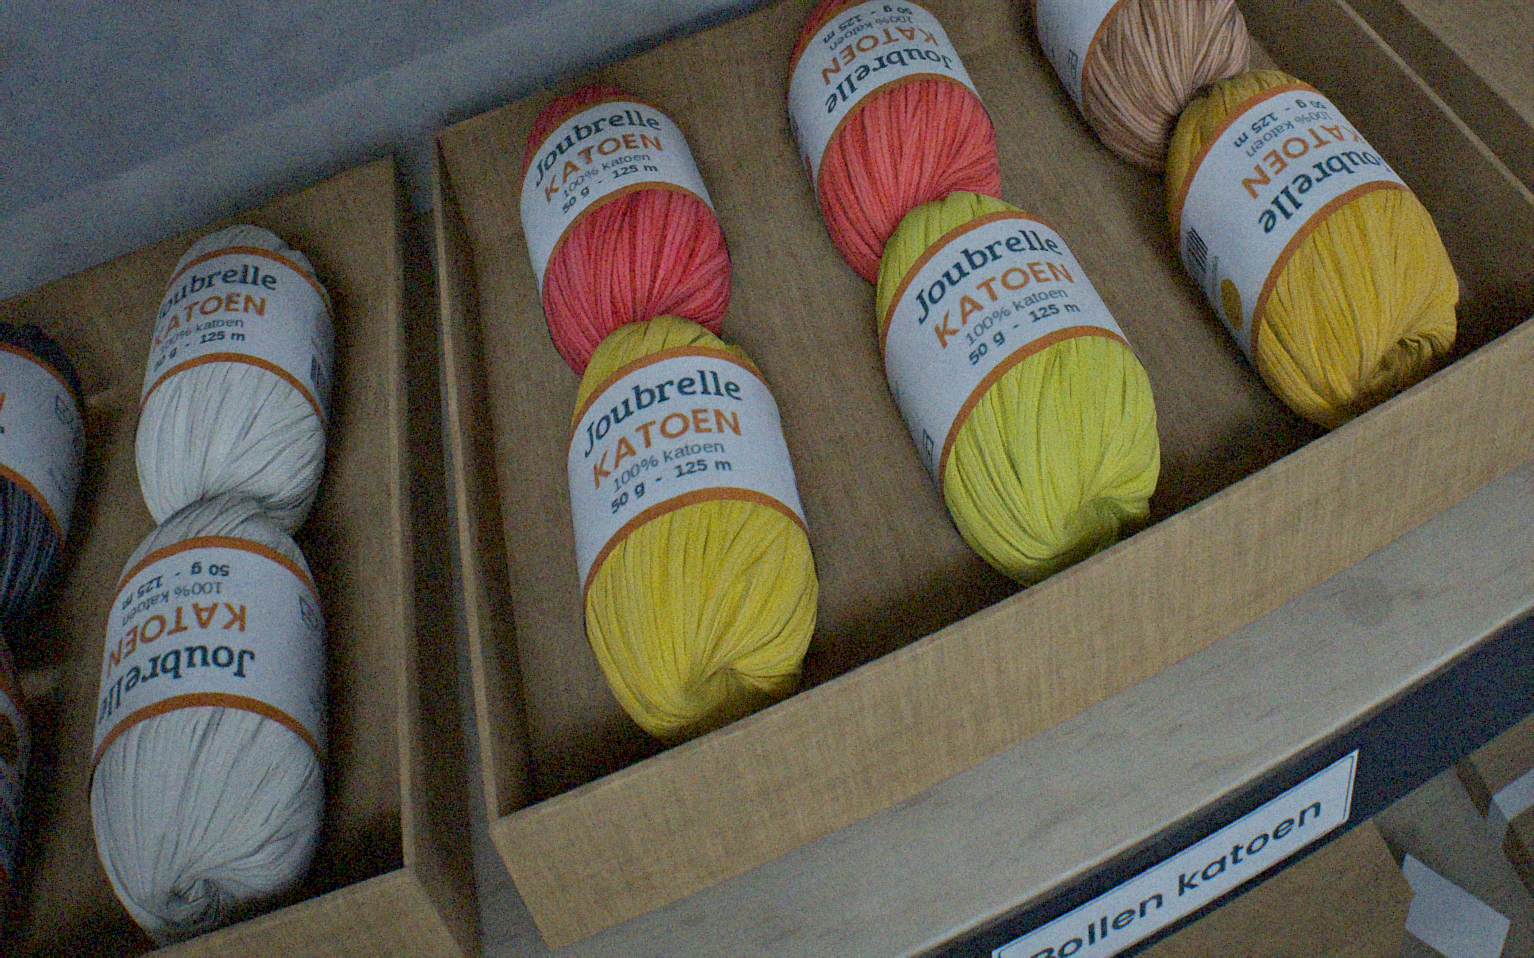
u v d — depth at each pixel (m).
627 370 0.342
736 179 0.486
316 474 0.382
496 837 0.272
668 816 0.286
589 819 0.278
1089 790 0.304
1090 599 0.301
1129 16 0.421
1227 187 0.364
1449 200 0.389
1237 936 0.486
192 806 0.271
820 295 0.437
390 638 0.363
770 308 0.436
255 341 0.379
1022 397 0.318
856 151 0.403
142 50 0.150
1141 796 0.301
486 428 0.405
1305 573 0.327
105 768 0.279
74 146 0.151
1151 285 0.415
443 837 0.294
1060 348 0.324
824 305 0.433
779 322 0.431
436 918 0.273
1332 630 0.322
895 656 0.289
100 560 0.397
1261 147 0.363
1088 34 0.432
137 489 0.417
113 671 0.297
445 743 0.321
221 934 0.259
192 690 0.287
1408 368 0.338
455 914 0.285
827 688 0.286
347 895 0.263
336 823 0.322
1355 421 0.311
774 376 0.414
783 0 0.484
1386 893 0.485
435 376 0.434
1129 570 0.301
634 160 0.405
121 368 0.453
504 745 0.301
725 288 0.400
